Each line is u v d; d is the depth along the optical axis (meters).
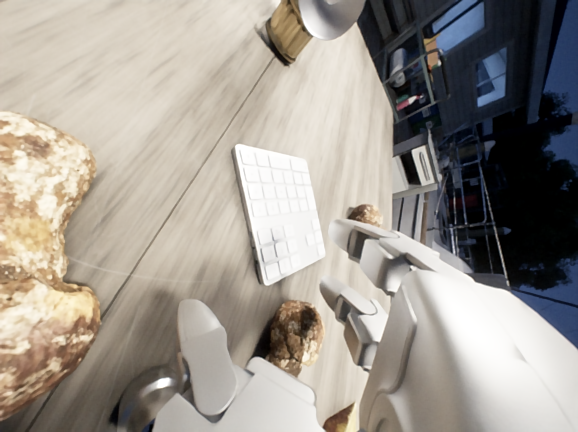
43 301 0.066
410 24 4.858
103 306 0.107
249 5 0.233
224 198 0.171
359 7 0.199
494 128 39.219
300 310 0.166
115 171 0.119
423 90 5.540
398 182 1.933
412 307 0.053
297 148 0.262
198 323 0.069
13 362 0.057
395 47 5.301
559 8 4.902
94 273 0.106
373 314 0.121
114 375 0.106
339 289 0.145
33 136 0.074
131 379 0.111
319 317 0.169
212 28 0.188
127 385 0.109
